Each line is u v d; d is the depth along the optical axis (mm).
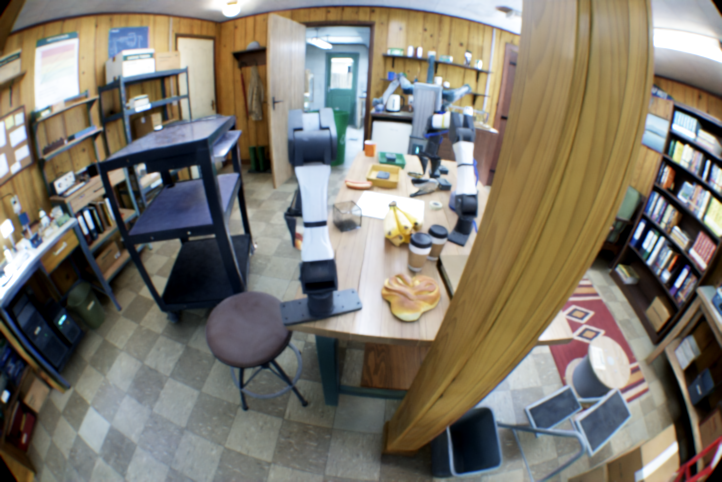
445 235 738
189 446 718
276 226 2269
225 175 1510
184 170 2718
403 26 2441
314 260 547
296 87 2803
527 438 820
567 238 212
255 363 715
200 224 1022
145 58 1323
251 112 3118
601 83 125
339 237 879
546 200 195
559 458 672
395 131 2724
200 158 842
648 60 89
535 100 195
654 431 480
